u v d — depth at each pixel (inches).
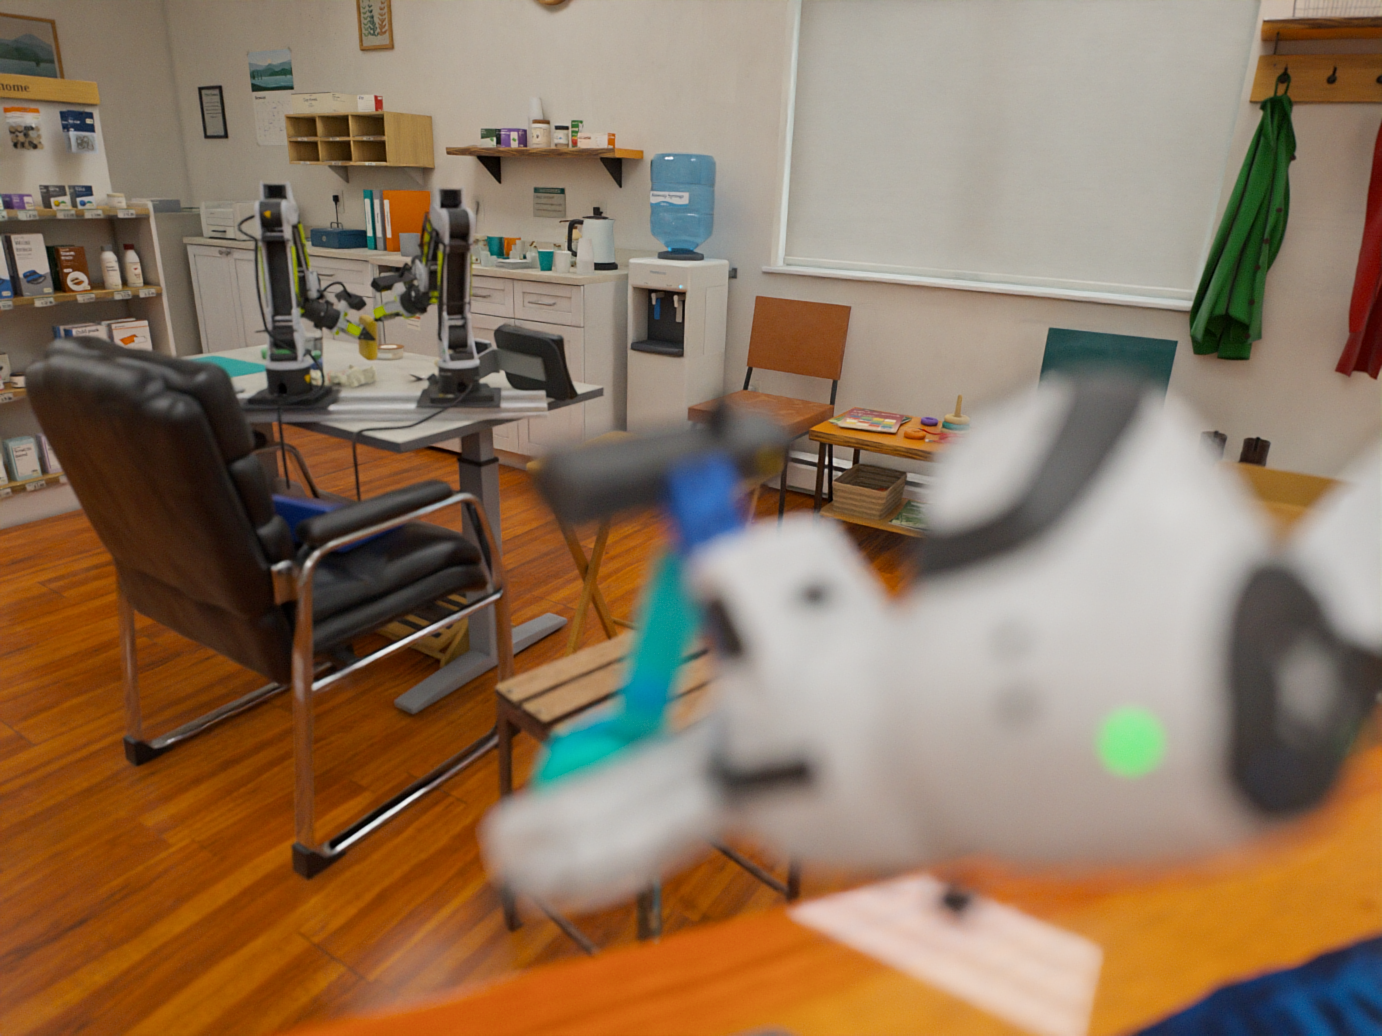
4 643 95.13
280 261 75.50
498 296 147.96
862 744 10.62
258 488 57.79
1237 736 7.62
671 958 23.28
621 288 147.20
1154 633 8.04
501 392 83.82
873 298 137.25
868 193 136.25
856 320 139.73
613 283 145.04
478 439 84.62
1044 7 116.62
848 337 141.24
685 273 136.92
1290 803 7.83
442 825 71.06
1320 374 109.47
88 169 134.02
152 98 209.84
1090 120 117.68
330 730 82.67
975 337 130.77
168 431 52.37
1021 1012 22.00
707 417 14.59
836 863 11.79
